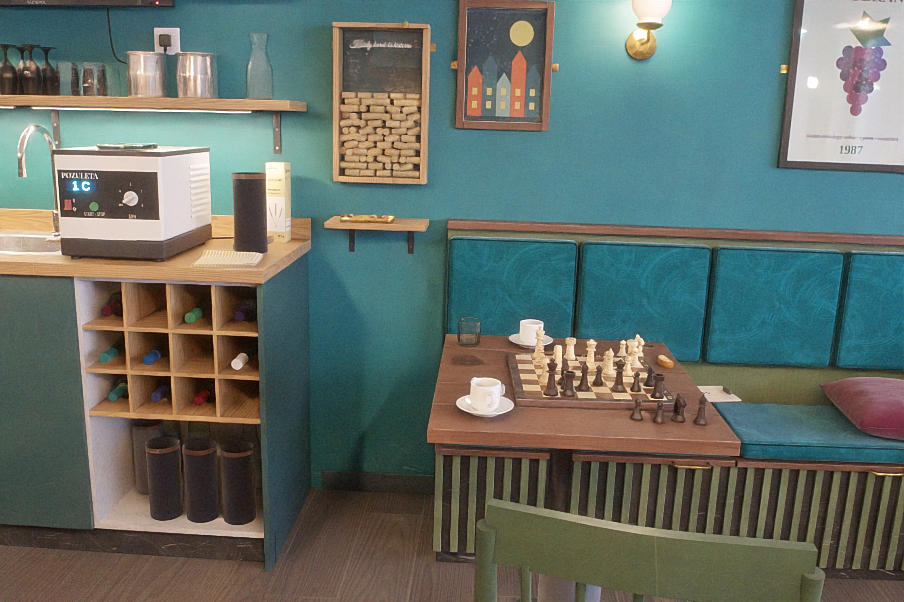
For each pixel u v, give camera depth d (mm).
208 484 2353
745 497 2275
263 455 2254
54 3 2473
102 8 2540
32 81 2413
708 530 2303
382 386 2781
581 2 2470
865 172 2543
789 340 2582
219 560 2387
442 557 2417
